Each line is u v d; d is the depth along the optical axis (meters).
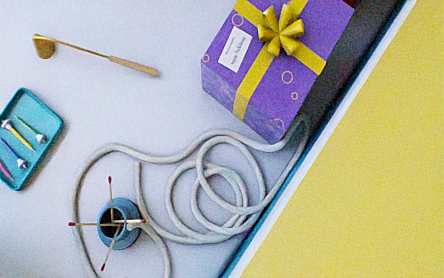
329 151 0.429
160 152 0.689
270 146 0.661
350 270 0.172
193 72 0.715
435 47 0.278
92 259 0.657
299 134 0.697
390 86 0.340
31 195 0.674
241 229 0.649
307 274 0.226
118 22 0.730
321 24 0.604
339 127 0.472
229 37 0.598
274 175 0.684
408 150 0.198
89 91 0.707
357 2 0.691
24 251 0.658
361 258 0.169
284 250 0.327
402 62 0.357
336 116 0.512
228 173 0.665
